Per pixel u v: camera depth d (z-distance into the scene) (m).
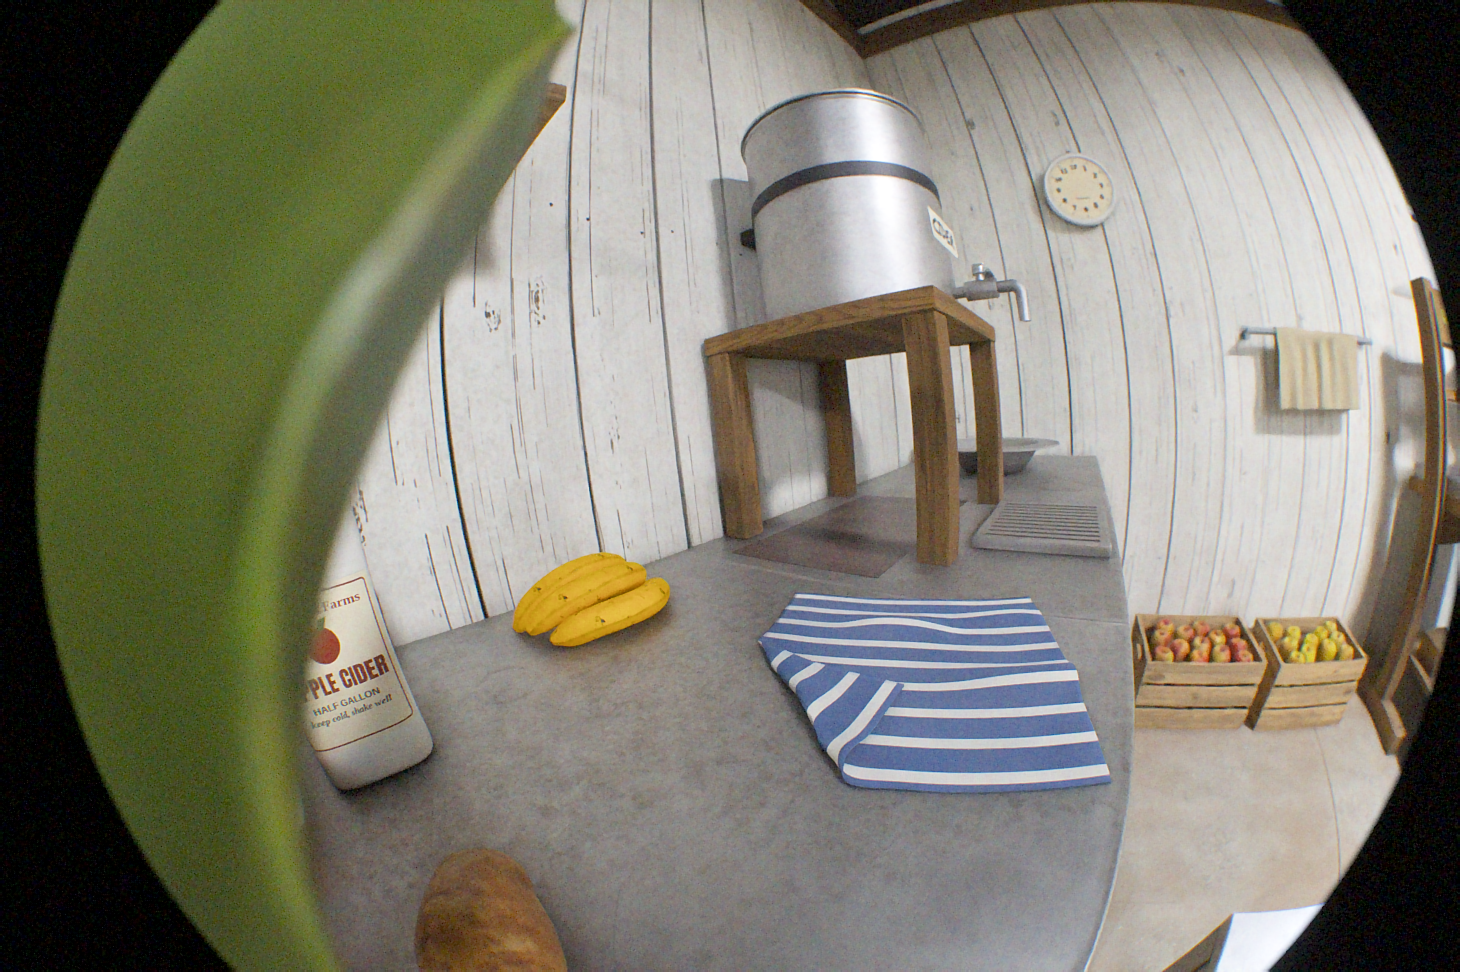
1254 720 0.514
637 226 0.595
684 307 0.670
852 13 1.168
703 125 0.672
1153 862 0.379
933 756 0.203
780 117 0.528
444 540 0.418
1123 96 0.685
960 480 0.988
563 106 0.465
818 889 0.132
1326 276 0.342
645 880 0.140
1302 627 0.530
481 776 0.200
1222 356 0.754
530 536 0.499
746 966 0.094
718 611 0.446
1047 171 0.958
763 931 0.112
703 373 0.705
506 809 0.176
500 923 0.075
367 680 0.179
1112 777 0.141
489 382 0.453
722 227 0.724
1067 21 0.661
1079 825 0.122
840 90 0.477
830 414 0.938
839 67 1.107
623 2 0.488
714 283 0.715
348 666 0.170
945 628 0.342
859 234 0.524
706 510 0.718
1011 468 0.973
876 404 1.175
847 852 0.151
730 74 0.714
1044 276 1.124
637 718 0.273
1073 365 1.127
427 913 0.065
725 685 0.310
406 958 0.059
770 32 0.819
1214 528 0.845
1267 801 0.270
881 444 1.201
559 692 0.305
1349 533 0.398
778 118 0.531
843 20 1.086
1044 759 0.174
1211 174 0.579
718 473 0.736
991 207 1.214
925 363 0.462
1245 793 0.351
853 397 1.073
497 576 0.465
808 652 0.345
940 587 0.433
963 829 0.148
